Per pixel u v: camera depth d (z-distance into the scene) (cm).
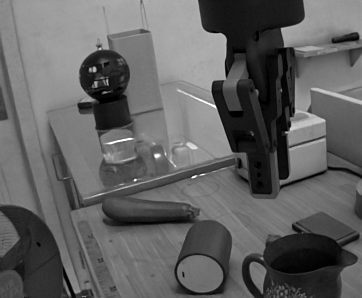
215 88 29.7
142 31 182.3
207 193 104.6
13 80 191.4
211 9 31.2
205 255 67.9
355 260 51.1
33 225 190.8
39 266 181.7
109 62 159.4
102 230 95.5
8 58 188.2
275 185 35.3
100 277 79.1
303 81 239.2
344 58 244.2
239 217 92.0
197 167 114.9
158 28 207.6
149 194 108.8
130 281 76.9
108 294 74.0
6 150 210.1
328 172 104.4
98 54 147.2
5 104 204.5
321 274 51.5
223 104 30.2
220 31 31.3
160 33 208.5
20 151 212.4
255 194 36.3
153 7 204.2
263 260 55.6
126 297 72.7
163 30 208.5
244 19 30.1
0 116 204.6
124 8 200.2
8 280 166.4
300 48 225.9
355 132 102.8
